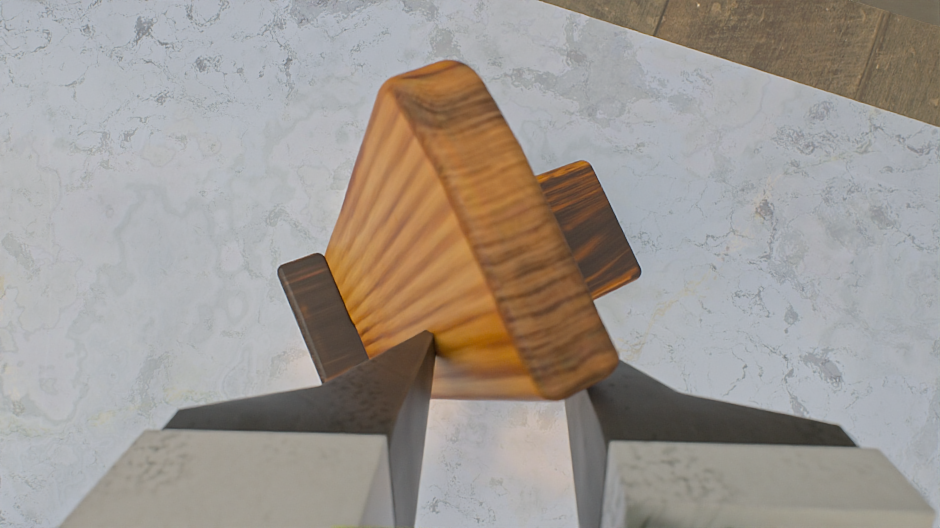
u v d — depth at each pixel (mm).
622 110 308
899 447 284
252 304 317
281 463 74
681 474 71
